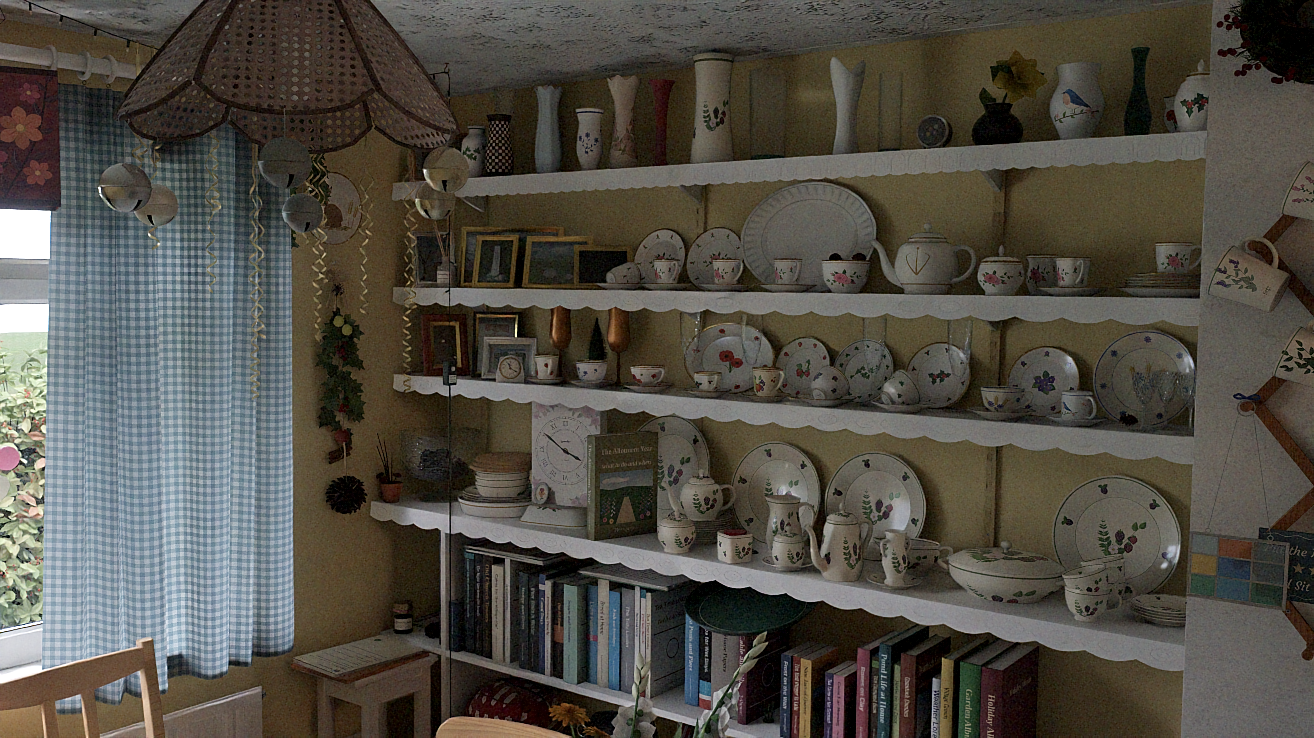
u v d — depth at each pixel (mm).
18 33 2665
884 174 2581
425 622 3626
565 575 3230
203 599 2986
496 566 3281
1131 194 2489
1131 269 2497
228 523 3013
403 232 3583
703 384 2937
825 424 2701
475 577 3350
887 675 2600
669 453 3227
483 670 3528
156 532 2846
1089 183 2539
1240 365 2027
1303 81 1909
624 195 3294
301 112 1304
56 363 2682
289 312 3121
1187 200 2424
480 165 3393
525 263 3289
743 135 3052
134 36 2826
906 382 2619
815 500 2946
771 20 2585
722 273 2897
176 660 3014
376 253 3505
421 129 1639
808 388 2936
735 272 2904
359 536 3510
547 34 2754
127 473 2820
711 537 2976
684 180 2897
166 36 2822
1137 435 2294
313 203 1697
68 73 2758
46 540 2712
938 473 2781
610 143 3314
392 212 3545
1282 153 1972
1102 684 2579
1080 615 2326
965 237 2711
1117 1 2382
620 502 3055
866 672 2637
